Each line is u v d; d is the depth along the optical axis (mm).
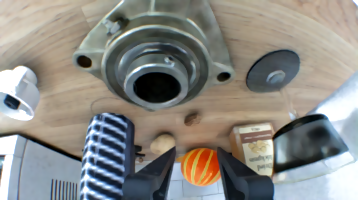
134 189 79
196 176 335
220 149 138
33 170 210
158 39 72
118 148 176
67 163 346
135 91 100
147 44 73
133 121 223
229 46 107
